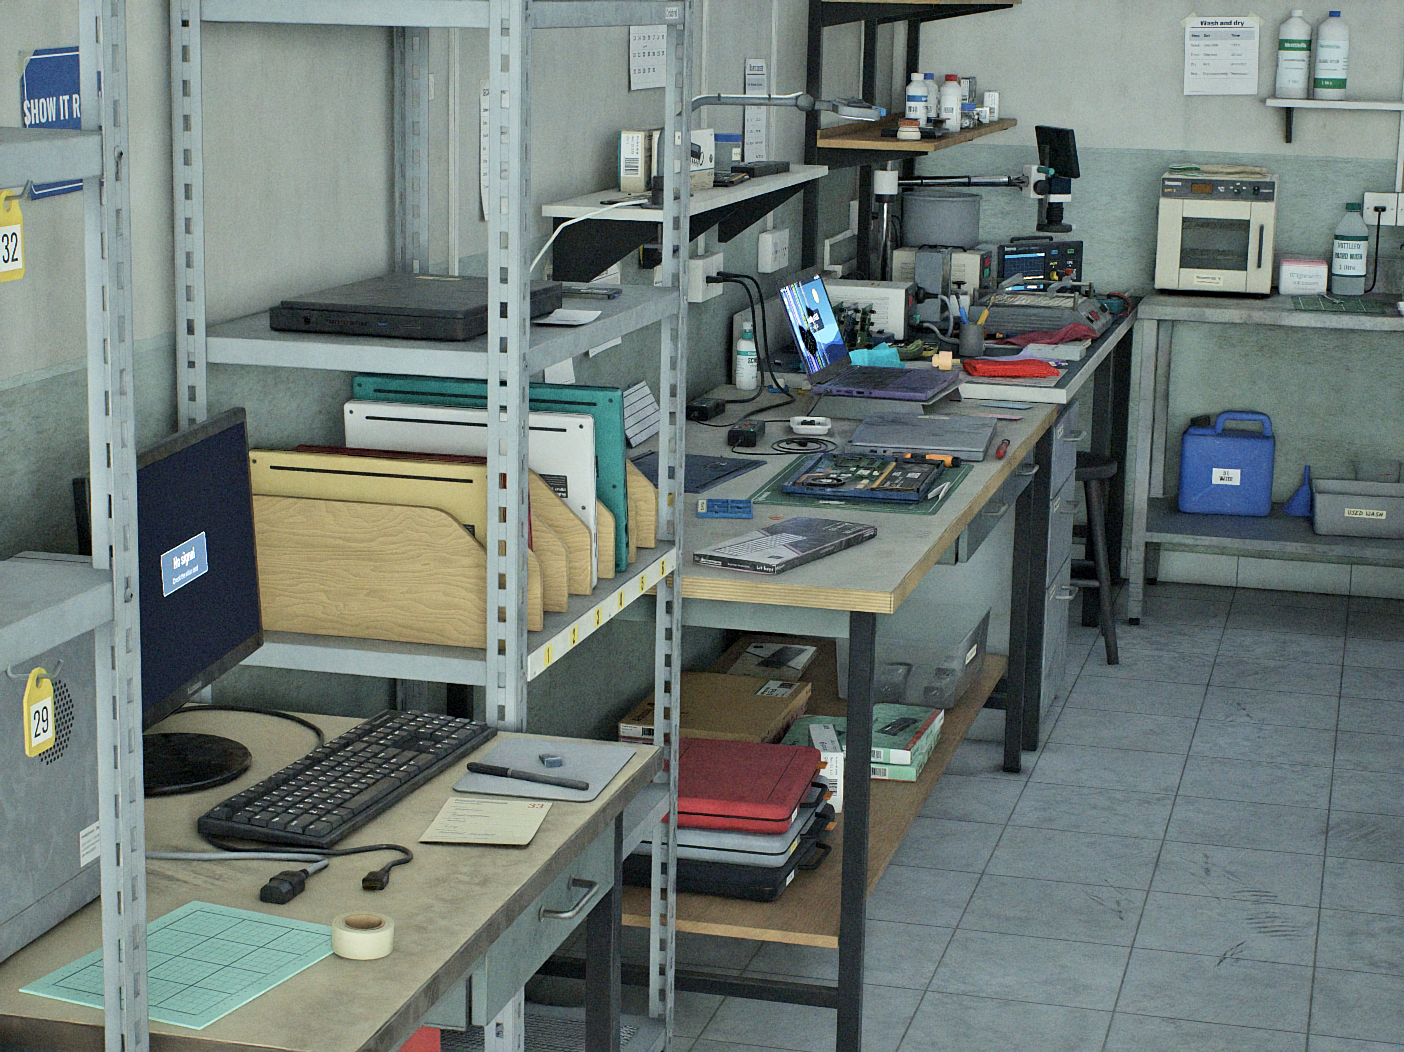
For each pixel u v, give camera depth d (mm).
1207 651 6501
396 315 3006
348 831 2546
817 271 5376
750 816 3956
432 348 2940
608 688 4887
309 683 3490
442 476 3020
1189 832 5090
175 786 2669
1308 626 6784
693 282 5229
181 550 2704
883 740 4601
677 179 3564
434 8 2858
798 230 6183
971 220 6849
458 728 2878
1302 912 4659
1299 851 4992
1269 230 6717
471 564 3026
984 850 4956
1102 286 7161
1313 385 7073
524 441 2947
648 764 2825
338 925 2243
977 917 4596
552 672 4540
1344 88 6799
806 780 4111
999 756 5568
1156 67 7016
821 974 4314
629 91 4745
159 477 2647
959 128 6380
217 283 3128
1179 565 7245
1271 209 6706
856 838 3762
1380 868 4905
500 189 2876
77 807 2305
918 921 4570
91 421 1937
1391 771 5524
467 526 3035
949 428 4863
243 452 2889
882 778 4557
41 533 2755
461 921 2333
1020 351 5970
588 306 3354
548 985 4240
